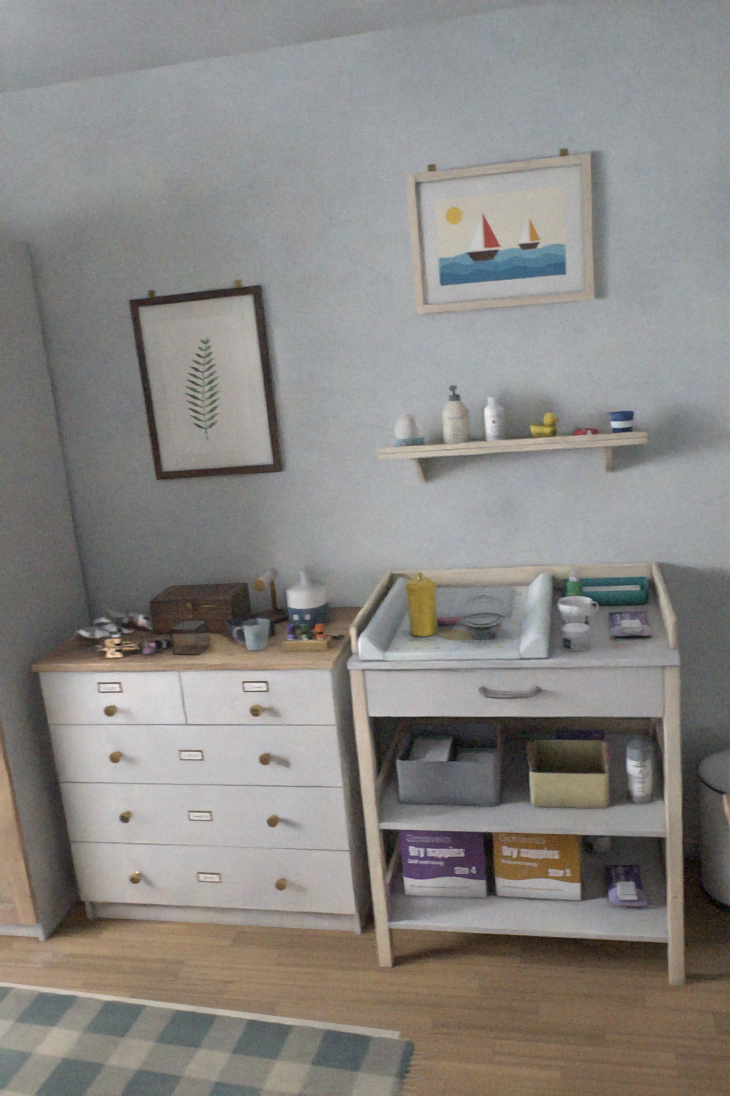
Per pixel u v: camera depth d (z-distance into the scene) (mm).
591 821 2392
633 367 2635
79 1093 2240
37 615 2870
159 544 3075
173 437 2961
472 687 2330
